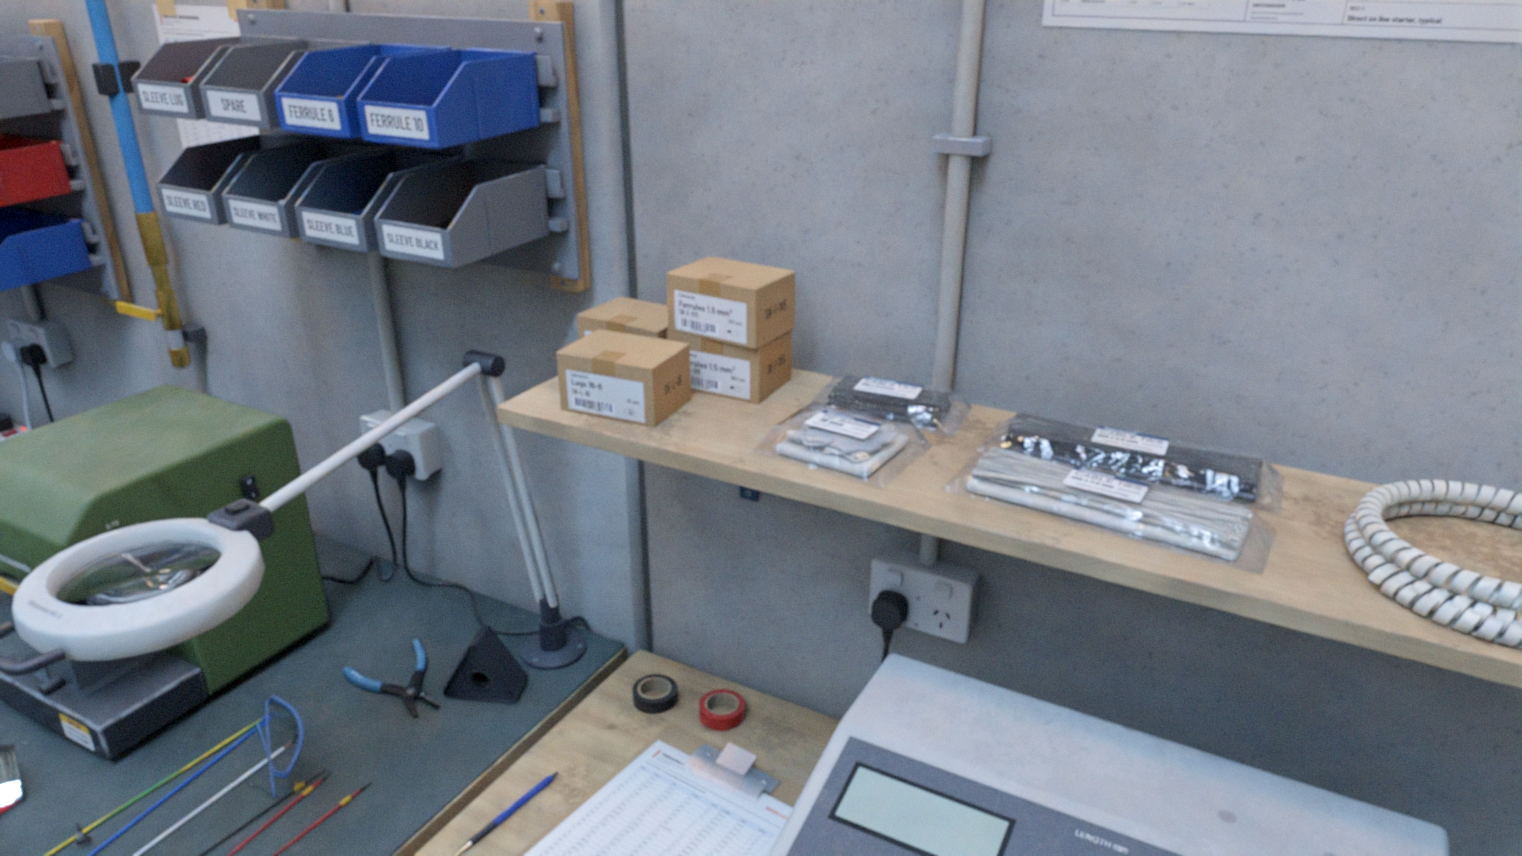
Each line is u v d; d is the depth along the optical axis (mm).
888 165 1030
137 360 1810
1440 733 970
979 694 901
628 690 1357
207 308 1658
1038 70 931
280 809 1166
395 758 1240
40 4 1584
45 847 1115
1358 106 826
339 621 1493
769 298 1013
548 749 1256
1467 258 827
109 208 1688
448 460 1509
